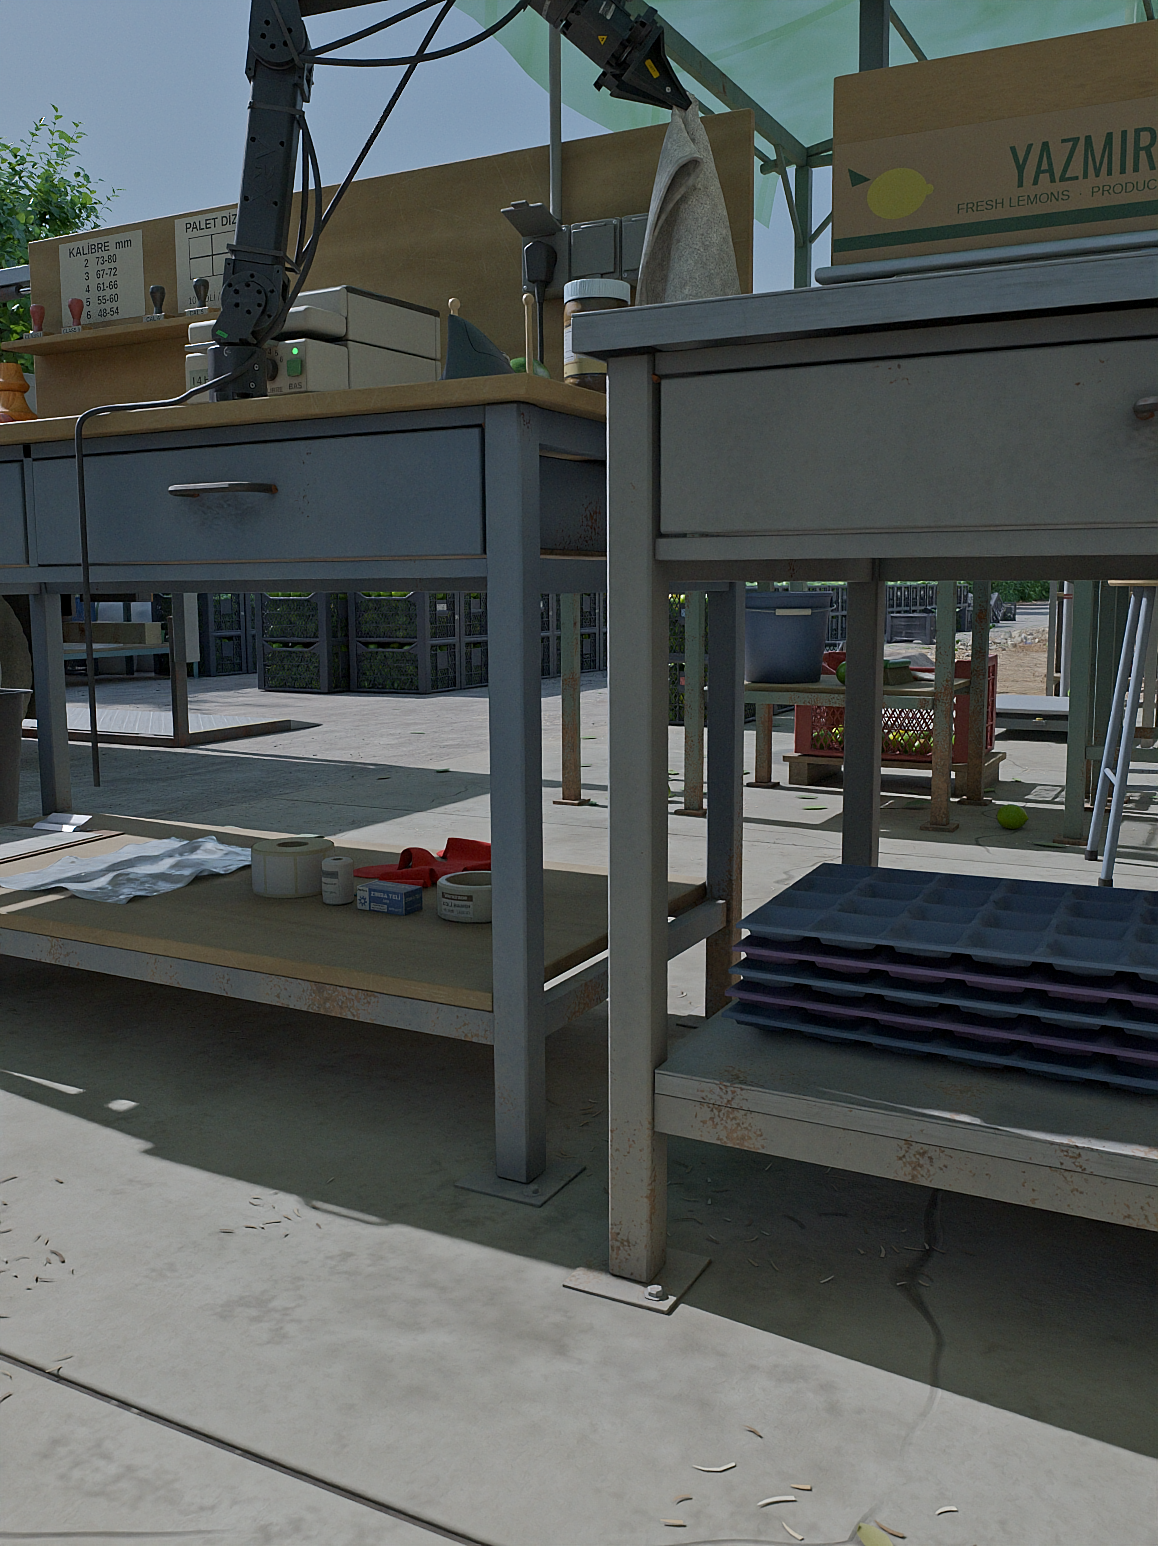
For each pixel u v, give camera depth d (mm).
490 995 1335
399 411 1307
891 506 967
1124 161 1095
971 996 1125
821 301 948
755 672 3524
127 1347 1056
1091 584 2998
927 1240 1224
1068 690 5596
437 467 1286
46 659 2376
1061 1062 1098
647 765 1082
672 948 1647
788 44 6030
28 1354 1046
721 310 984
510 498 1247
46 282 2317
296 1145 1443
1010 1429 946
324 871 1698
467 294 1924
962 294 902
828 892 1325
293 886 1739
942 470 946
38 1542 837
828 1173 1366
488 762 4566
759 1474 901
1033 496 919
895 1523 851
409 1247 1218
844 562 1549
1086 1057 1096
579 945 1506
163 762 4622
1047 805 3615
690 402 1029
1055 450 909
